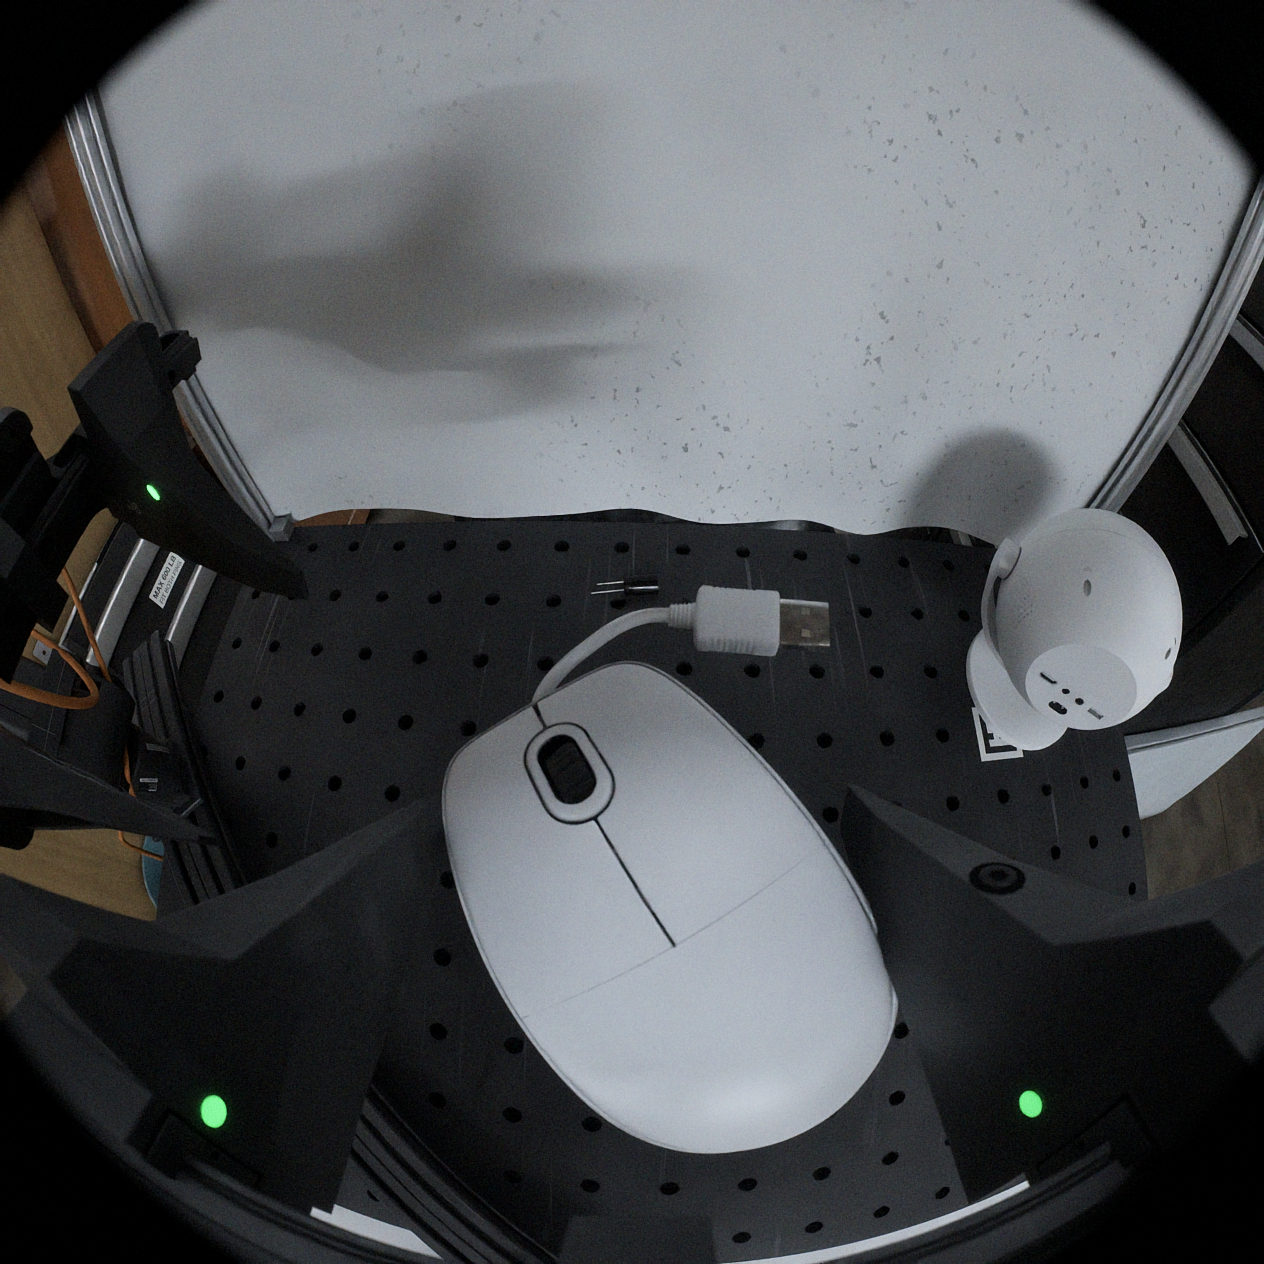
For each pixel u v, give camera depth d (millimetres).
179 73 99
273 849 314
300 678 391
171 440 83
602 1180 202
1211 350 205
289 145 185
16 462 60
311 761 354
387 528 474
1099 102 112
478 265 280
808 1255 153
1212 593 354
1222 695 532
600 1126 231
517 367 348
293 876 59
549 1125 226
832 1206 178
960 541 949
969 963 51
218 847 283
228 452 376
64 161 212
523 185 234
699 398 372
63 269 376
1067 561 266
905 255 260
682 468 432
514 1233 159
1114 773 347
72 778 52
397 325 318
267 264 257
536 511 474
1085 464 363
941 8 105
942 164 199
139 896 657
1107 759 348
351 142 196
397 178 223
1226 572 330
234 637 409
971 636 417
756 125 201
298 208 228
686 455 419
